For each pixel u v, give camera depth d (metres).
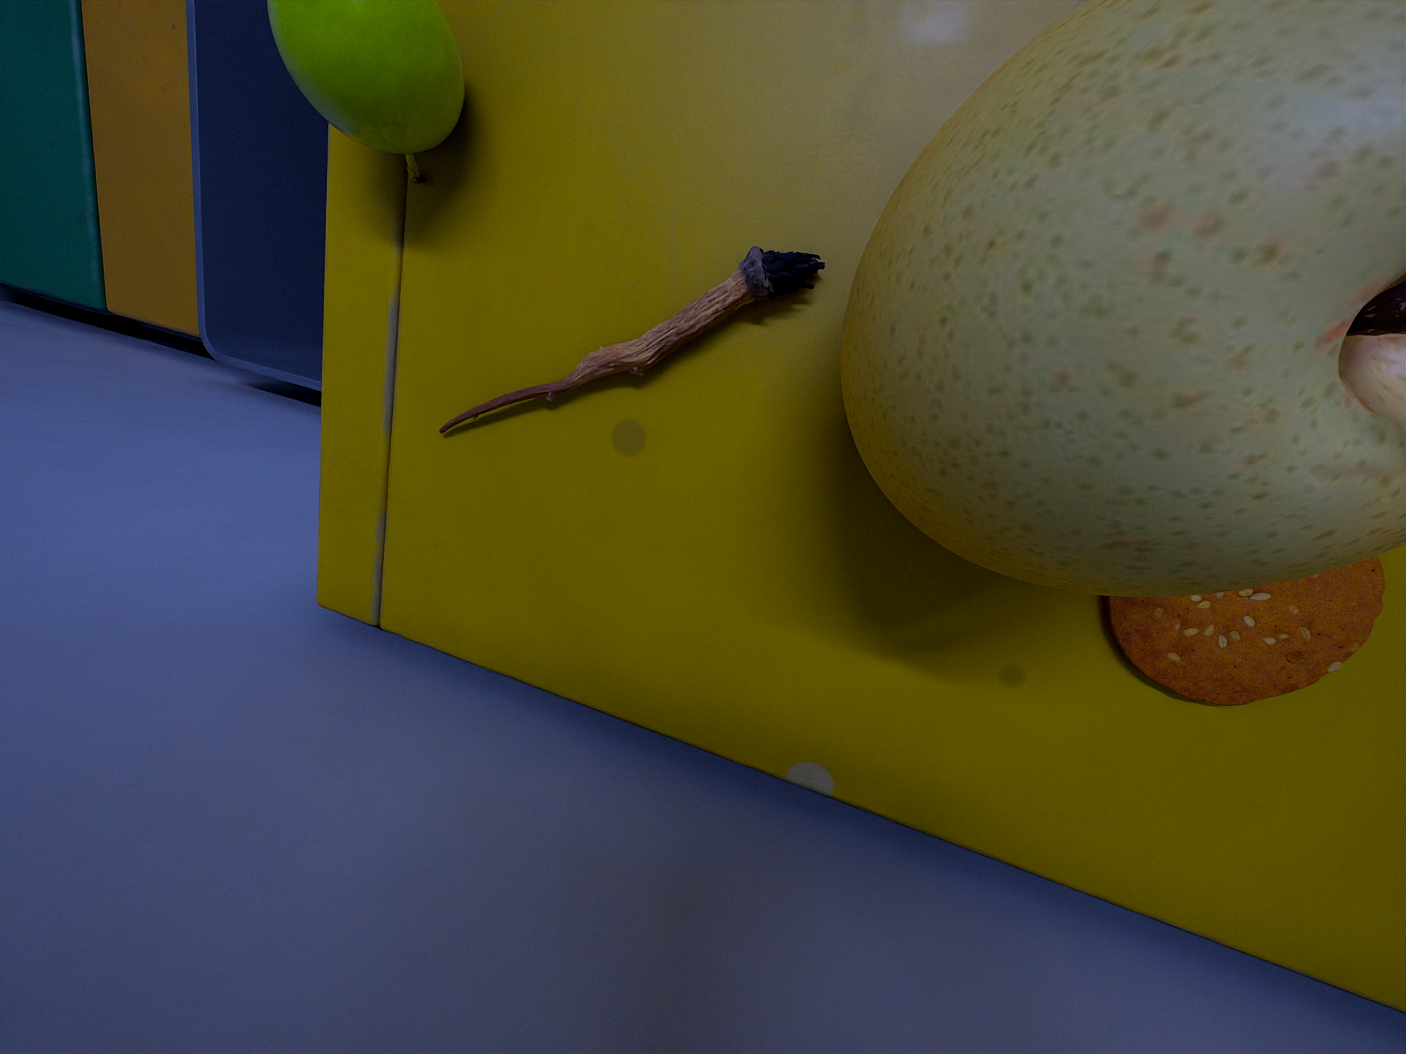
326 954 0.092
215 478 0.297
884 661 0.135
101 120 0.608
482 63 0.127
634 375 0.135
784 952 0.112
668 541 0.143
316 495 0.309
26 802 0.104
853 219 0.115
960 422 0.060
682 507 0.140
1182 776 0.124
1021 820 0.136
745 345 0.127
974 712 0.133
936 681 0.133
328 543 0.173
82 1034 0.076
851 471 0.127
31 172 0.651
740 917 0.117
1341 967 0.124
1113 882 0.133
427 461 0.156
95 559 0.192
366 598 0.174
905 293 0.063
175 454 0.319
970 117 0.060
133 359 0.584
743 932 0.114
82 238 0.654
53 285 0.683
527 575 0.157
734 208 0.121
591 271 0.132
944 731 0.136
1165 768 0.124
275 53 0.532
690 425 0.134
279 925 0.094
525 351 0.141
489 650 0.166
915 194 0.065
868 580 0.132
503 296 0.139
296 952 0.091
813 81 0.112
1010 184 0.050
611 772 0.150
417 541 0.164
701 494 0.138
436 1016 0.087
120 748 0.121
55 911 0.089
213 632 0.168
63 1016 0.077
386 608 0.173
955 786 0.138
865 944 0.118
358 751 0.136
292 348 0.628
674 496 0.140
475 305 0.142
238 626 0.174
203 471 0.303
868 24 0.107
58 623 0.155
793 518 0.133
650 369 0.134
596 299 0.133
